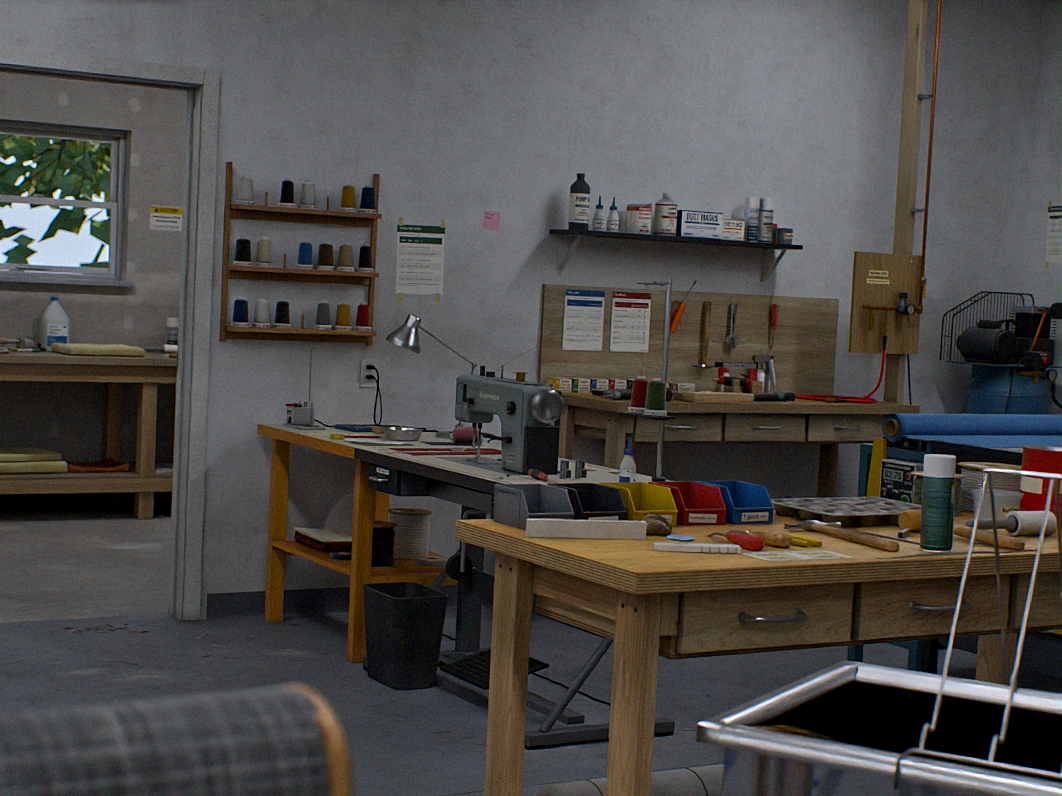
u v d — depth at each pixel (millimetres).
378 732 5254
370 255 6976
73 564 7929
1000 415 6386
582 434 7447
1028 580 3581
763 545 3344
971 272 8709
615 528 3414
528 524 3376
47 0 6334
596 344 7606
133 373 9344
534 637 6796
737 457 8069
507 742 3510
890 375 7971
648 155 7691
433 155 7163
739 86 7907
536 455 5452
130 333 10071
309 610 7044
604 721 5526
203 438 6750
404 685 5805
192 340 6710
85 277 10008
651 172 7706
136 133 9996
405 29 7055
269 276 6831
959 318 8558
